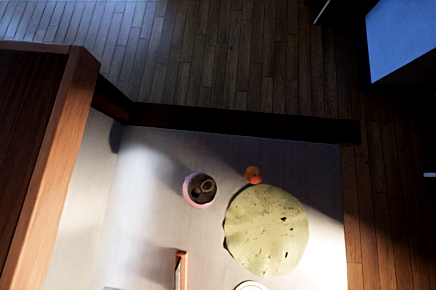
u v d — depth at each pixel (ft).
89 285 1.162
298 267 1.133
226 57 4.831
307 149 1.290
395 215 3.821
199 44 4.954
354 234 3.777
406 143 4.135
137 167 1.316
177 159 1.315
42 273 0.748
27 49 0.849
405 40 3.457
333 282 1.107
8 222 0.681
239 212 1.207
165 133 1.363
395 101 4.361
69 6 5.445
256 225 1.184
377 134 4.208
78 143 0.874
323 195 1.218
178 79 4.748
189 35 5.032
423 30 3.157
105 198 1.245
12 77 0.820
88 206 1.080
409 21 3.416
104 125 1.157
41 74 0.817
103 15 5.315
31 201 0.694
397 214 3.824
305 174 1.253
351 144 1.321
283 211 1.193
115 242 1.212
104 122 1.154
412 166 4.021
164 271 1.161
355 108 4.367
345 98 4.433
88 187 1.064
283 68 4.684
